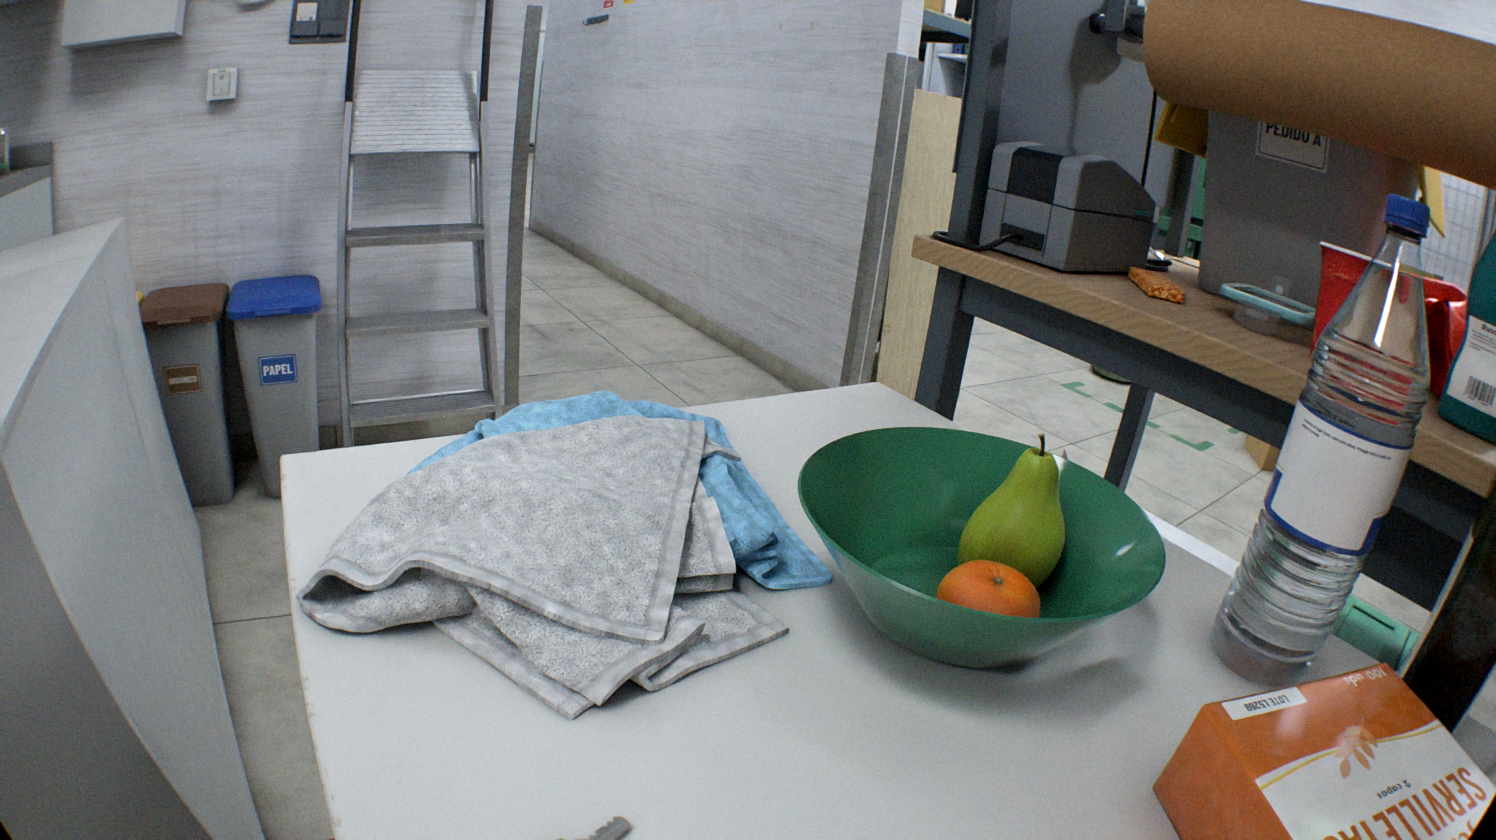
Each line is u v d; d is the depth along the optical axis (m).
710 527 0.466
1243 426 0.584
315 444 1.740
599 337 3.277
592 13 4.360
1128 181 0.780
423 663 0.354
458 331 2.137
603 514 0.439
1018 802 0.303
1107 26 0.732
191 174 1.553
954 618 0.344
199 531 1.446
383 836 0.245
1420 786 0.201
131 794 0.473
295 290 1.639
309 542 0.431
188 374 1.476
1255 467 2.643
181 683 0.744
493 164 2.022
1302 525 0.349
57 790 0.412
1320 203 0.670
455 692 0.339
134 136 1.421
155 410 1.237
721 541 0.455
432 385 2.146
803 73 2.726
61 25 1.174
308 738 1.040
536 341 3.136
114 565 0.621
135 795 0.477
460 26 1.823
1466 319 0.416
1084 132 0.964
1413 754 0.222
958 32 2.557
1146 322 0.634
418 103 1.787
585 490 0.456
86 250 0.894
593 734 0.329
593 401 0.638
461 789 0.281
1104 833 0.279
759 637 0.410
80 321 0.704
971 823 0.291
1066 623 0.330
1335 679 0.288
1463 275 2.494
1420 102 0.421
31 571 0.386
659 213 3.788
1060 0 0.855
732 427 0.693
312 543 0.431
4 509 0.362
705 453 0.562
